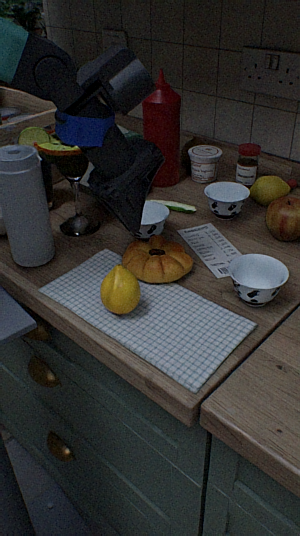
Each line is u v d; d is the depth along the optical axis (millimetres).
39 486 1377
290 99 920
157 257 700
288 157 979
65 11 1255
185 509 746
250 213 890
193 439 627
